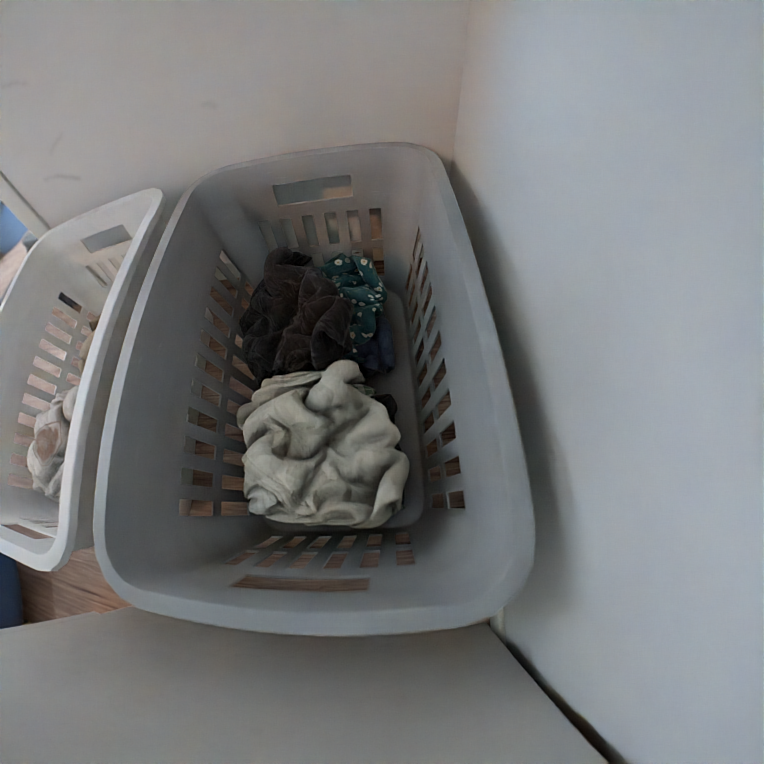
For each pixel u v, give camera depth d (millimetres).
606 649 130
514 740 121
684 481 100
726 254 74
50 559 162
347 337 362
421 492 437
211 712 154
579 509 187
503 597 162
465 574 202
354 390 313
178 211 323
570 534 196
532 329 254
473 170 342
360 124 366
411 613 161
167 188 405
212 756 102
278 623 158
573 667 159
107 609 347
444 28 248
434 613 160
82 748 64
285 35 243
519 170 230
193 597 166
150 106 279
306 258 403
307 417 303
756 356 66
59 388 404
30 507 294
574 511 194
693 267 91
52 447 263
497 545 195
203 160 377
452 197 306
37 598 329
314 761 115
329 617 161
